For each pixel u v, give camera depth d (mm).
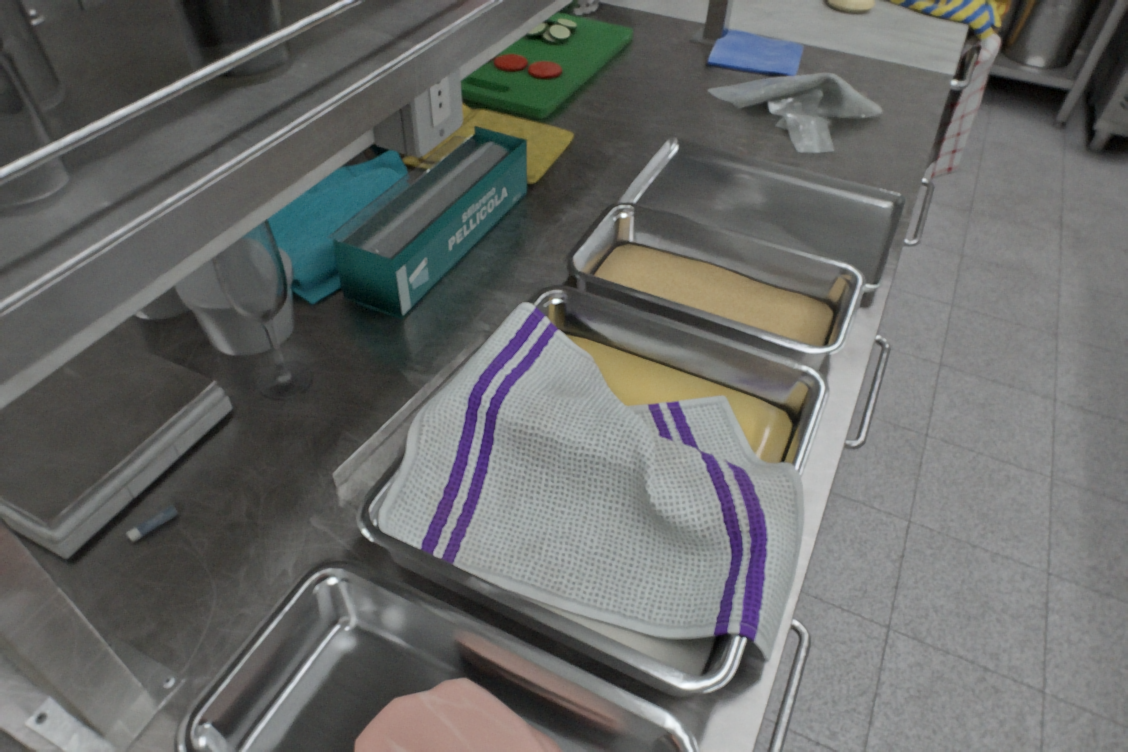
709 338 795
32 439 692
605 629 617
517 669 556
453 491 694
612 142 1217
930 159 1866
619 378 817
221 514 701
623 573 649
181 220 354
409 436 682
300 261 950
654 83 1376
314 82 433
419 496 677
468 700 548
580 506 687
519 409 708
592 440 685
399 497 661
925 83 1411
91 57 448
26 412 715
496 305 923
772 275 935
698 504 640
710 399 796
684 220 949
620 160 1178
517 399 717
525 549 663
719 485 649
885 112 1322
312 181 546
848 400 828
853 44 1532
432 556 602
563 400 723
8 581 440
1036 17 3129
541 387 749
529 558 656
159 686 585
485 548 662
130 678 563
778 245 917
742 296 922
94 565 660
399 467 663
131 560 665
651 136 1235
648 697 594
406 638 610
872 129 1276
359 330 884
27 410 716
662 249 982
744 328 808
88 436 697
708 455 679
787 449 766
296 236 1005
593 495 687
